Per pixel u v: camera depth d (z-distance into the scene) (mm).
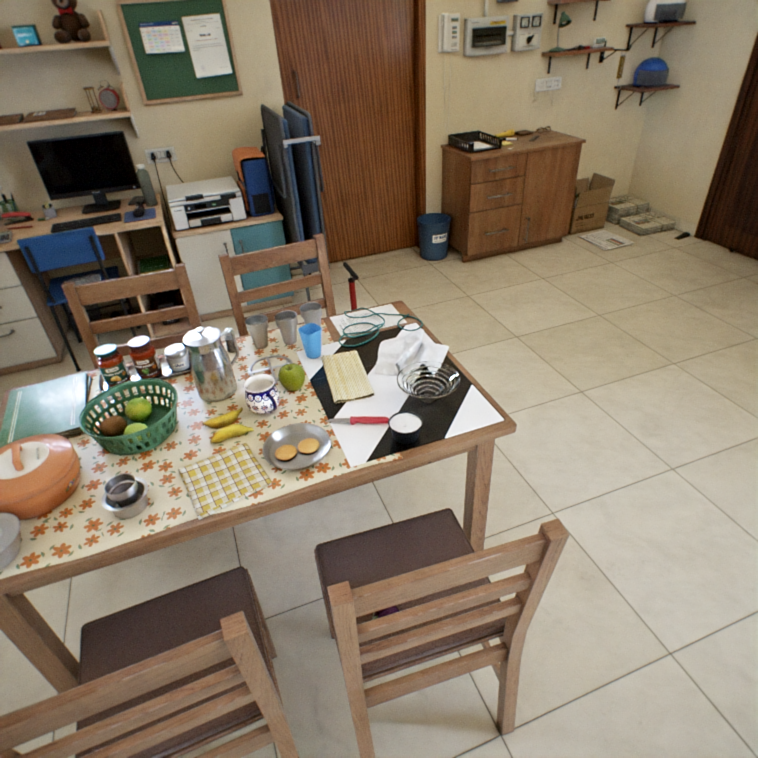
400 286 3782
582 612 1747
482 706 1534
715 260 3849
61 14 2666
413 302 3574
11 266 2782
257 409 1442
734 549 1908
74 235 2716
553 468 2275
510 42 3665
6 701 1616
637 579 1833
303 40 3285
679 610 1735
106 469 1335
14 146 3001
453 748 1452
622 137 4408
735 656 1608
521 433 2465
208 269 3285
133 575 1955
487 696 1555
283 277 3491
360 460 1308
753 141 3607
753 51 3453
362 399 1507
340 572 1408
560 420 2524
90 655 1261
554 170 3827
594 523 2032
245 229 3233
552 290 3607
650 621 1710
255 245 3309
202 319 3502
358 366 1627
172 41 2985
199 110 3227
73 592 1911
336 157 3742
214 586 1394
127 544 1144
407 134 3832
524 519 2065
